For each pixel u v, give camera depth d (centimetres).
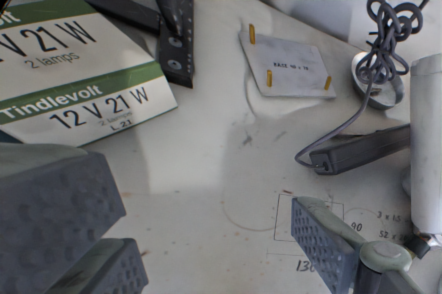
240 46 29.4
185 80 24.0
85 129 19.2
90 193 5.4
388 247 6.2
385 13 15.8
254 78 29.0
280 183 26.8
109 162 20.6
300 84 31.1
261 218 24.8
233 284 22.0
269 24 32.4
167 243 20.7
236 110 26.8
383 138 26.5
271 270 23.9
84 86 17.2
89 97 17.9
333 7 35.6
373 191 32.7
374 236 30.8
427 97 19.6
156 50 24.9
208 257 21.7
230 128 25.9
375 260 5.6
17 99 15.6
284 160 27.9
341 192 30.3
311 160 28.0
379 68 20.0
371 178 33.2
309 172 29.0
